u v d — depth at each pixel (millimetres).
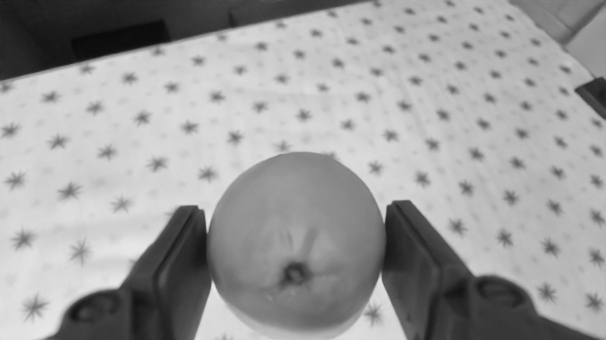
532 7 1445
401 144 396
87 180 326
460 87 458
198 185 339
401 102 430
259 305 89
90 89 380
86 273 285
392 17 517
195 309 94
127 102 378
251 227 89
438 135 410
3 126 343
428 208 358
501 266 336
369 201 99
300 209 86
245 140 372
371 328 292
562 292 330
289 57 445
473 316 62
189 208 102
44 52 1110
